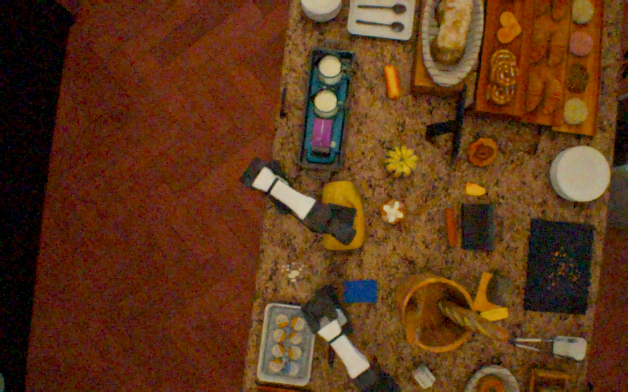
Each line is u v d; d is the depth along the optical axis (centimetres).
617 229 286.4
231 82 289.5
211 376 286.9
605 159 187.8
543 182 195.4
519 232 195.2
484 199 195.5
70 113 289.9
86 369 287.5
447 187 195.7
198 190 288.6
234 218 288.2
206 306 287.5
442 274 195.1
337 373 194.8
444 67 182.4
